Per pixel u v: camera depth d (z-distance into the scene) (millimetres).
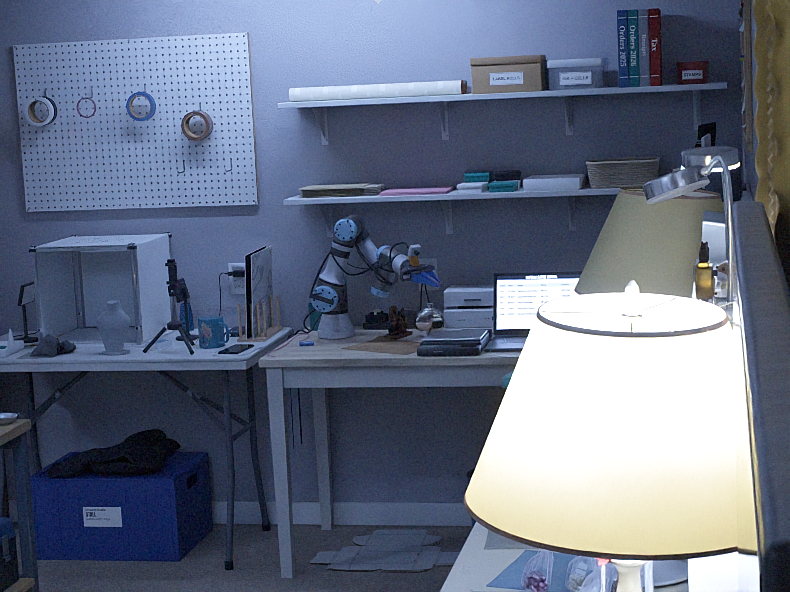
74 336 5733
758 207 965
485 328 5424
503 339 5236
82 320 5921
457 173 5602
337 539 5689
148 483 5493
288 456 5242
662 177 2273
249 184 5731
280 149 5714
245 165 5748
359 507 5845
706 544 1596
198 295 5855
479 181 5474
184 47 5703
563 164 5525
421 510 5800
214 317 5476
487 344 5230
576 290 3259
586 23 5439
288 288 5784
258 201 5747
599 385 1622
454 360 5033
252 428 5696
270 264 5712
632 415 1609
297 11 5629
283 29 5648
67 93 5815
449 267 5656
